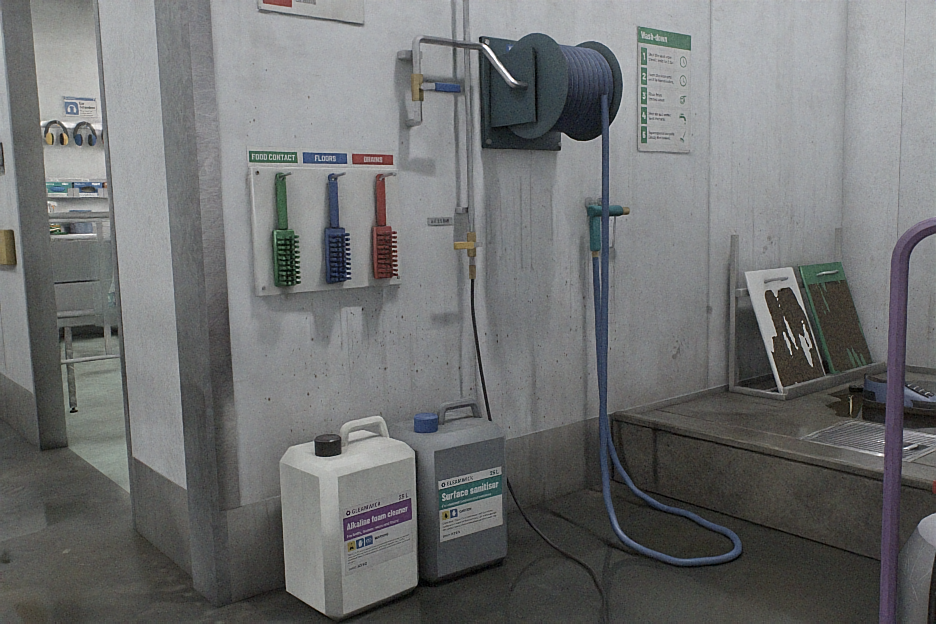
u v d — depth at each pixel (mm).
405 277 2370
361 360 2299
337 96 2192
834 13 3694
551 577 2210
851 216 3831
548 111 2339
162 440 2360
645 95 2945
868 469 2259
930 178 3557
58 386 3593
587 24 2747
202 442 2060
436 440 2147
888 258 3721
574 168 2759
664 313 3110
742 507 2573
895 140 3652
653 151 3002
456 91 2315
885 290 3744
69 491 3025
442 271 2450
